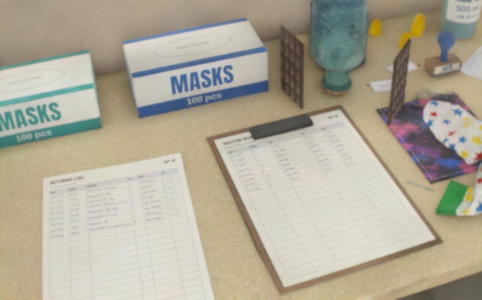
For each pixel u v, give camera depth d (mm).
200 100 1079
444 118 1008
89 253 845
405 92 1086
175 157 982
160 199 918
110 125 1059
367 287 782
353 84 1111
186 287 796
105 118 1074
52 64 1063
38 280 815
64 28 1110
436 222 856
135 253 842
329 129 1013
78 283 807
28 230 885
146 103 1052
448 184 896
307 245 834
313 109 1062
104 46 1153
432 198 891
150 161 981
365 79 1121
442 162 942
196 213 896
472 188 887
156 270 819
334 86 1077
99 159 994
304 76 1137
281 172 944
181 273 813
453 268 794
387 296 784
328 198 898
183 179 947
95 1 1096
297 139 999
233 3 1174
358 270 801
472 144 927
